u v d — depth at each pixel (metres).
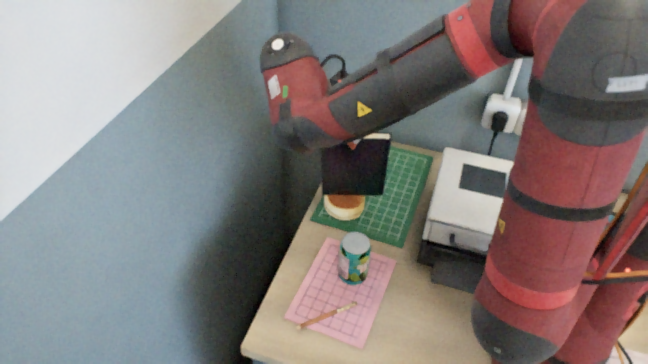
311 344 0.995
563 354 0.834
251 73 1.250
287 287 1.091
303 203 1.797
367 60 1.326
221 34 1.051
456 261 1.076
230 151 1.241
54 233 0.716
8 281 0.656
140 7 0.778
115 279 0.892
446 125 1.382
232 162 1.270
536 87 0.446
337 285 1.095
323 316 1.027
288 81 0.744
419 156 1.421
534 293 0.555
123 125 0.808
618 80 0.403
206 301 1.328
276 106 0.740
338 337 1.004
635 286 0.712
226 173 1.250
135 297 0.973
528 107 0.465
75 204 0.744
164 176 0.967
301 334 1.010
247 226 1.496
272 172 1.601
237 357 1.722
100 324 0.881
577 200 0.471
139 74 0.816
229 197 1.307
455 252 1.086
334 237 1.198
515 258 0.543
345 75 0.941
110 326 0.914
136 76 0.809
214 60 1.049
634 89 0.406
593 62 0.403
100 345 0.898
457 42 0.575
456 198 1.073
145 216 0.937
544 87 0.433
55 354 0.784
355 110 0.657
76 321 0.814
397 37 1.255
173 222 1.047
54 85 0.650
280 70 0.756
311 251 1.165
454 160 1.164
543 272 0.532
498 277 0.581
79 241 0.773
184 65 0.941
